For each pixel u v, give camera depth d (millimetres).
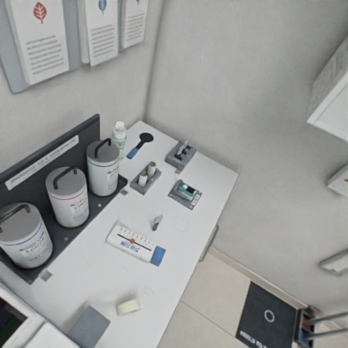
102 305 543
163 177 844
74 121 651
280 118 768
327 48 599
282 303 1373
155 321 545
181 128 1001
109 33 540
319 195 866
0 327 367
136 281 594
